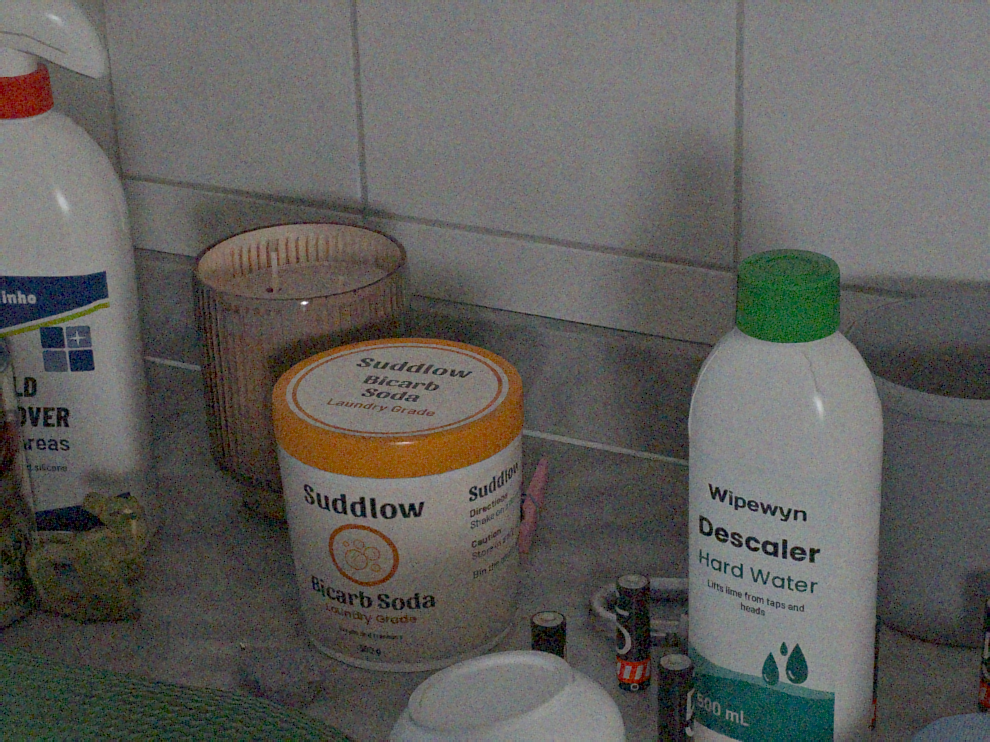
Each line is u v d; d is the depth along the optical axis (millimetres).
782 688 882
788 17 1049
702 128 1090
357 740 943
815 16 1043
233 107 1211
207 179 1237
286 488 980
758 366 839
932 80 1029
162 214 1260
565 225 1146
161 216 1261
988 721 851
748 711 894
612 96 1106
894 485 967
